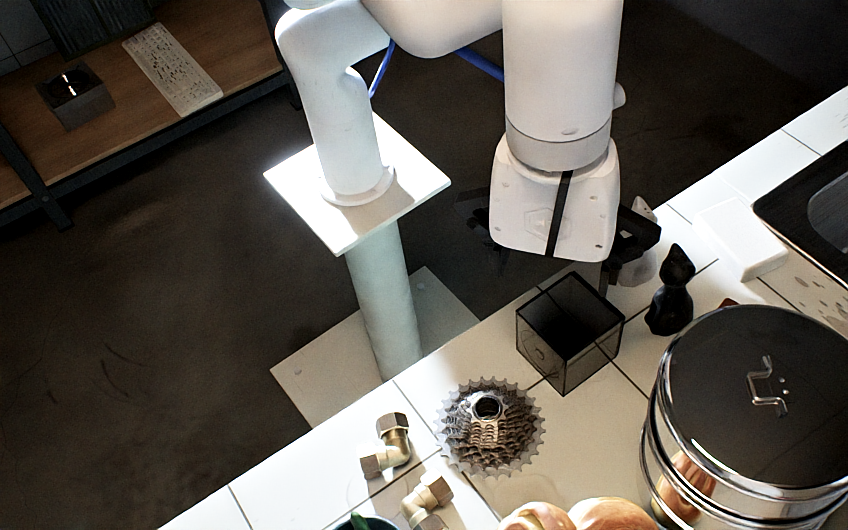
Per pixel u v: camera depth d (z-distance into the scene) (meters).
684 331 0.633
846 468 0.553
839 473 0.552
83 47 2.383
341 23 1.003
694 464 0.587
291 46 1.000
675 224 0.939
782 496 0.552
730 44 2.377
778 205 0.937
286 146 2.309
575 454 0.782
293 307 1.961
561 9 0.461
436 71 2.441
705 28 2.432
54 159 2.127
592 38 0.473
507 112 0.554
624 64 2.372
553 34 0.469
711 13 2.472
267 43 2.336
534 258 1.975
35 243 2.180
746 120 2.183
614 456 0.776
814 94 2.216
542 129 0.531
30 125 2.222
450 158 2.212
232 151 2.320
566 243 0.631
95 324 1.992
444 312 1.891
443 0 0.501
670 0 2.532
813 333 0.618
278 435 1.756
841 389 0.586
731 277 0.886
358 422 0.827
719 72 2.309
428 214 2.097
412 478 0.784
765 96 2.231
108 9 2.375
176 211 2.198
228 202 2.198
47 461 1.776
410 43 0.526
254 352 1.893
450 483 0.777
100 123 2.197
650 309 0.845
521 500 0.760
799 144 0.994
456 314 1.884
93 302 2.035
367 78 2.455
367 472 0.765
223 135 2.365
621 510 0.699
